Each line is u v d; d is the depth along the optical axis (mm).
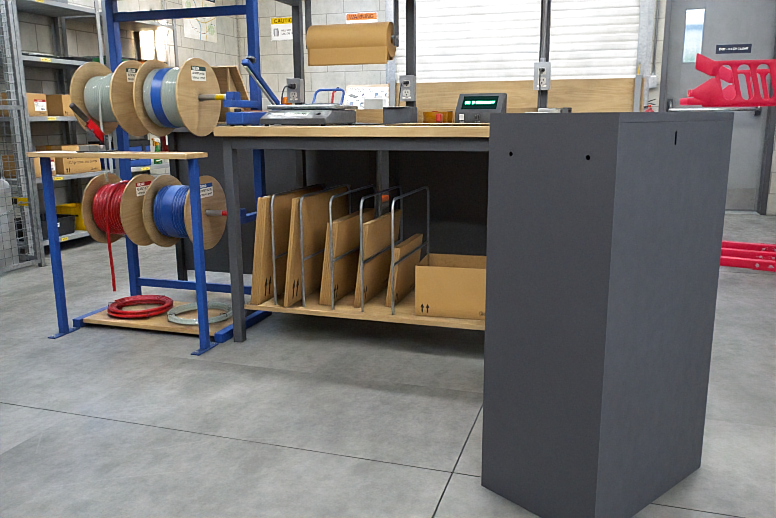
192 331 2912
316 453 1914
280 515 1617
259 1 7517
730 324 3068
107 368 2574
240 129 2630
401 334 2955
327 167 3407
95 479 1783
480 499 1679
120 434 2036
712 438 1988
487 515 1612
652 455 1625
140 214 3073
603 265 1380
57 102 4797
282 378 2465
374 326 3070
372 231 2771
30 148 4204
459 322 2587
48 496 1704
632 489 1583
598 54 6521
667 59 6384
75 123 5423
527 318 1550
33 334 2986
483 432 1709
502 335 1615
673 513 1615
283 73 7599
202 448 1947
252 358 2672
